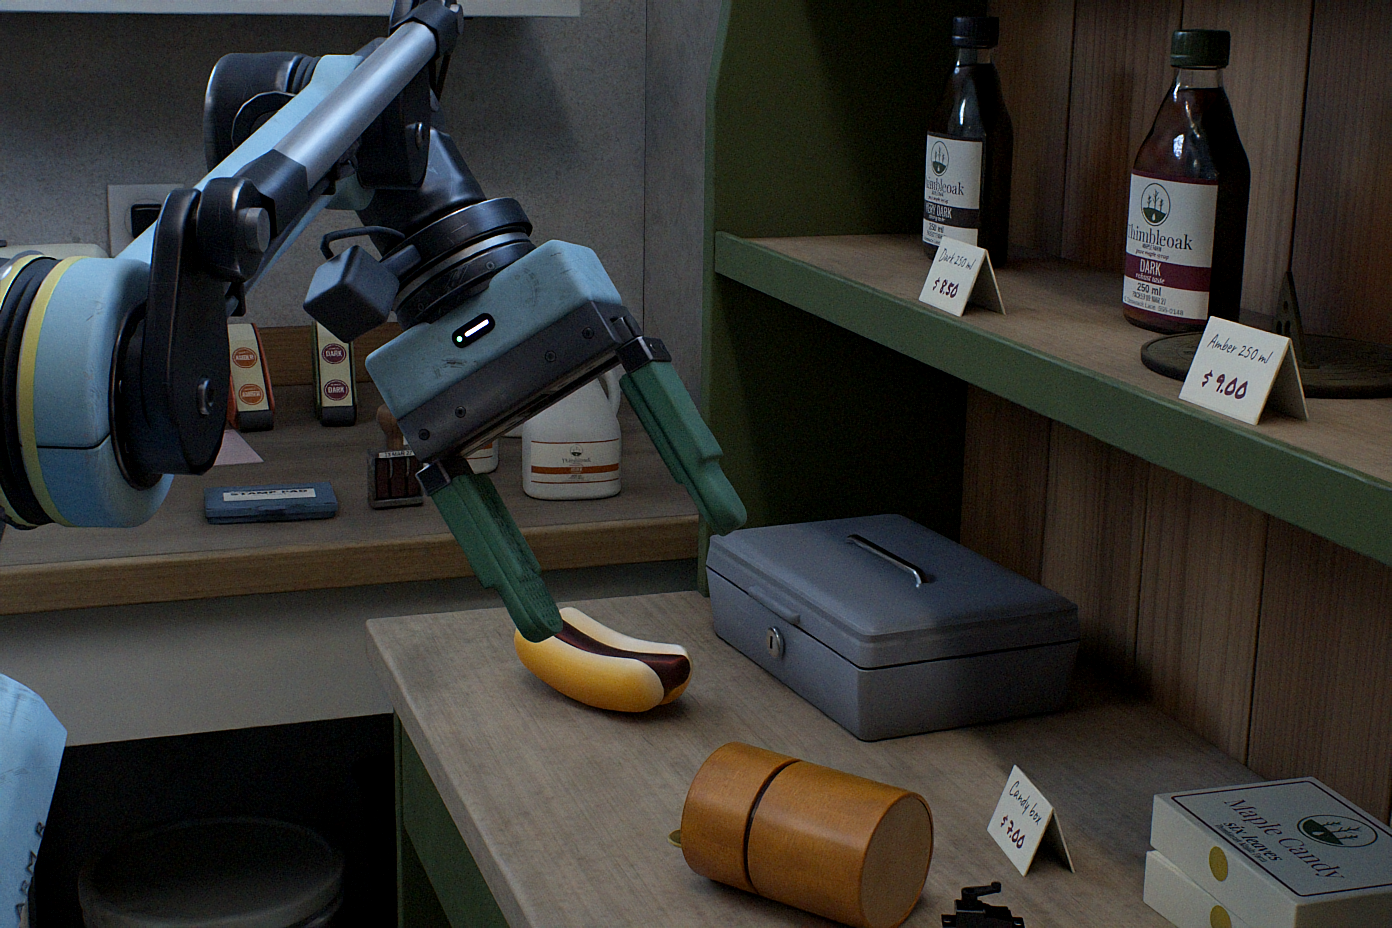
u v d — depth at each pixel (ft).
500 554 2.606
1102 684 4.594
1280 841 3.308
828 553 4.650
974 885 3.567
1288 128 3.876
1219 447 2.903
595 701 4.325
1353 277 3.715
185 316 1.557
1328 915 3.108
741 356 5.046
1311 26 3.796
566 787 3.962
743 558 4.663
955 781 4.026
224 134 2.277
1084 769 4.099
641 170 8.007
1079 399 3.280
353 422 7.001
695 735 4.243
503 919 3.967
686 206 7.545
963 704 4.284
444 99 7.682
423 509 5.969
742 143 4.914
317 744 8.127
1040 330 3.744
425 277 2.561
